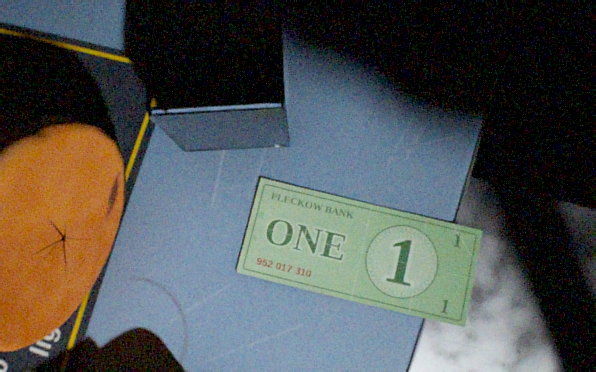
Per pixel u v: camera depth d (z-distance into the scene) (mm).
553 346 351
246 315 292
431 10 1308
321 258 296
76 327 292
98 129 238
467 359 351
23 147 193
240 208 305
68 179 225
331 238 299
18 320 218
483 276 363
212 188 307
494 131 1238
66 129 212
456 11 1306
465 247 295
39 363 288
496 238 368
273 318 291
